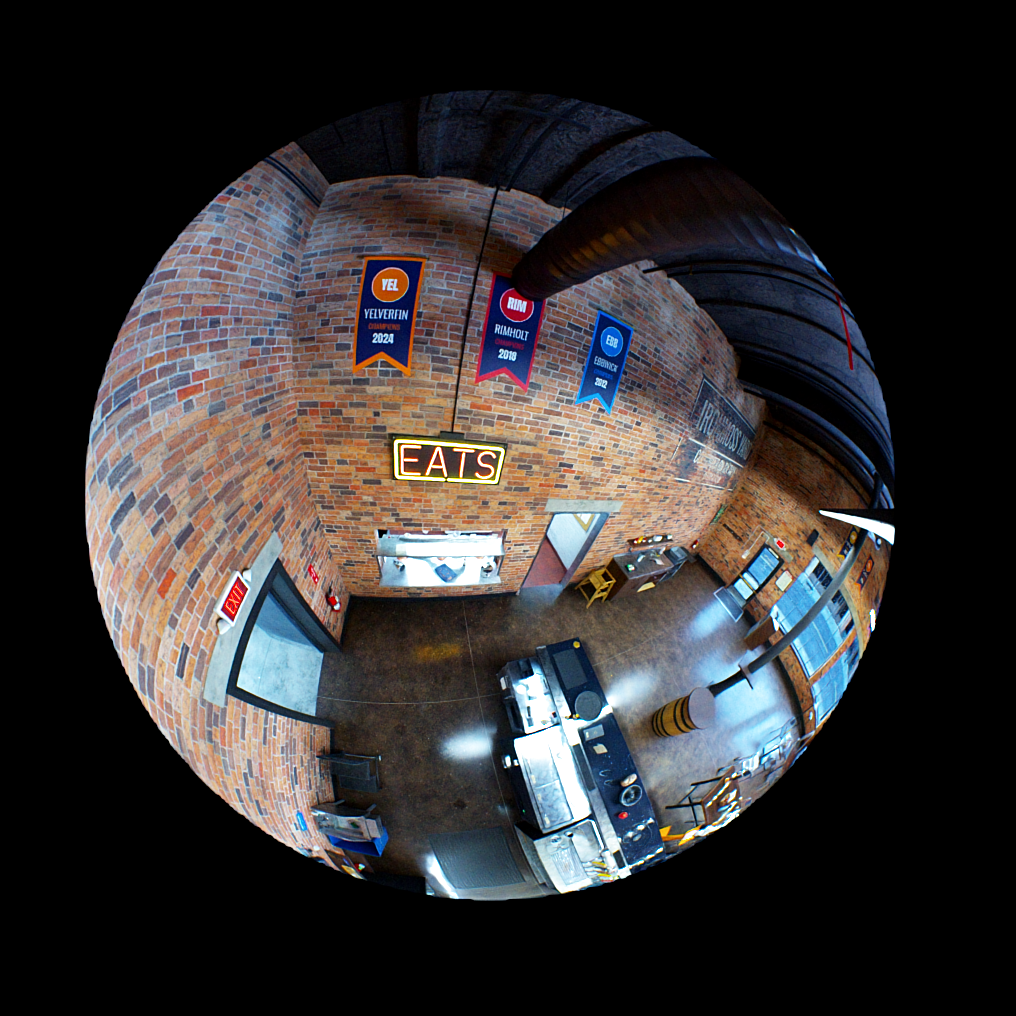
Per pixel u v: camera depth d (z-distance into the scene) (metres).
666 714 1.762
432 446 2.078
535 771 1.166
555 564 4.958
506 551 3.247
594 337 1.777
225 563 0.786
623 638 3.408
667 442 2.755
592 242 0.565
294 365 1.362
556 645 2.300
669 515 3.892
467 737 1.874
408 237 1.018
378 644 2.736
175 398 0.320
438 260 1.202
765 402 2.806
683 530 4.529
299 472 1.787
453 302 1.441
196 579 0.512
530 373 1.888
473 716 2.140
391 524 2.540
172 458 0.378
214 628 0.549
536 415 2.169
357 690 2.062
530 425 2.219
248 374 0.864
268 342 0.954
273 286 0.719
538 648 2.260
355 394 1.679
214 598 0.625
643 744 1.626
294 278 0.886
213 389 0.590
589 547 3.704
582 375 2.007
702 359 2.052
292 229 0.486
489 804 1.056
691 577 5.089
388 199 0.714
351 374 1.575
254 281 0.519
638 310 1.647
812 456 1.977
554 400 2.112
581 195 0.718
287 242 0.548
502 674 2.406
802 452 2.328
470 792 1.198
